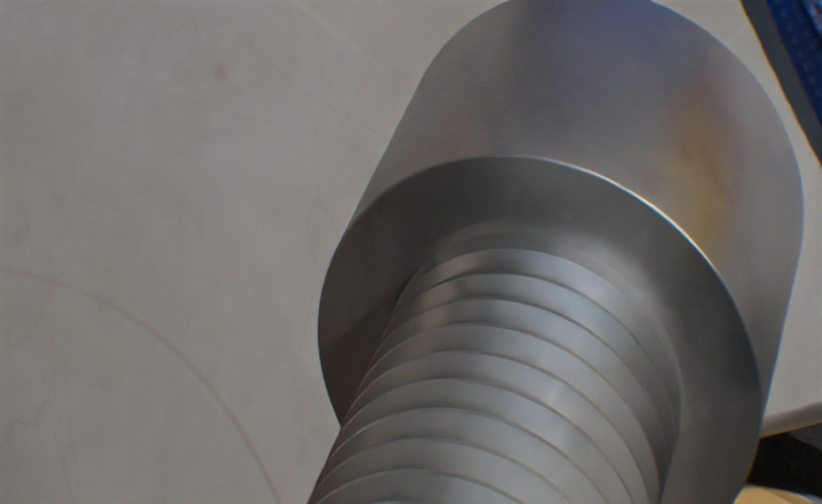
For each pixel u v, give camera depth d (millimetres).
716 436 137
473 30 148
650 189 131
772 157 144
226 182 267
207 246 267
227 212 267
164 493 269
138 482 269
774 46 265
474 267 133
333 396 145
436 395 123
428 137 137
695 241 131
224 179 267
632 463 125
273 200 267
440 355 125
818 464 1173
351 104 266
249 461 269
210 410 268
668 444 134
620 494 123
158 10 265
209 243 267
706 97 141
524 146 132
